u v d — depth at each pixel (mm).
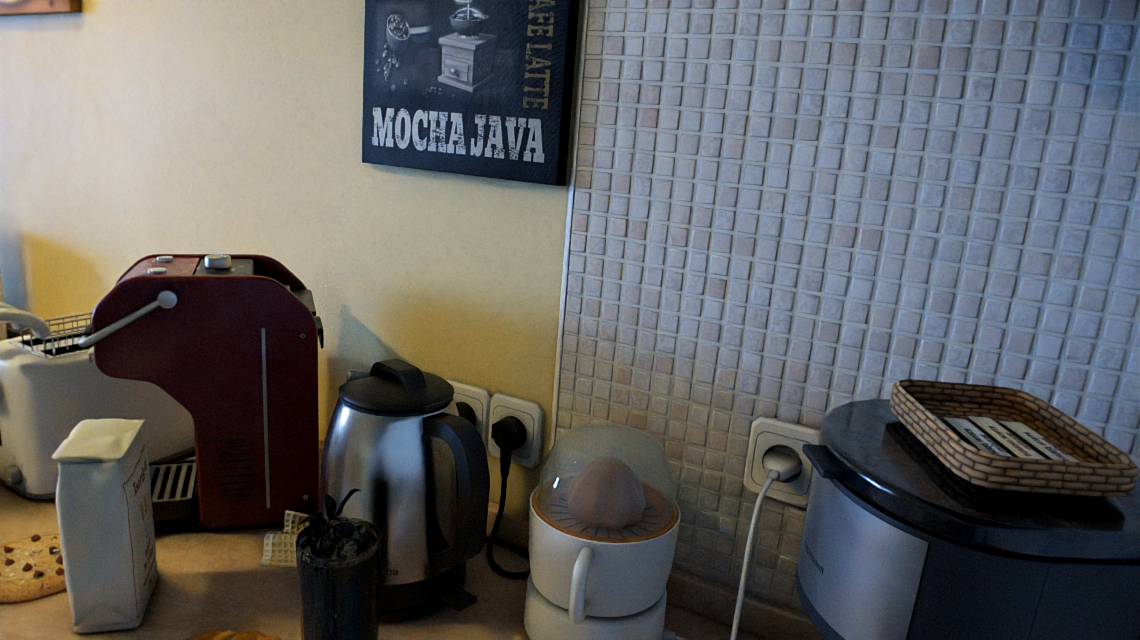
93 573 680
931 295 655
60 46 1219
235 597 774
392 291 960
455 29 824
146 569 731
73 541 668
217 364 834
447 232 901
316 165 984
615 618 695
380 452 717
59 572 757
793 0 665
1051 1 573
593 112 777
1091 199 586
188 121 1092
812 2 659
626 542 668
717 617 800
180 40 1071
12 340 957
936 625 430
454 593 756
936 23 615
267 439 874
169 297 787
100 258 1265
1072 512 422
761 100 694
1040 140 595
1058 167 593
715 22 702
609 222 792
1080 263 596
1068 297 605
